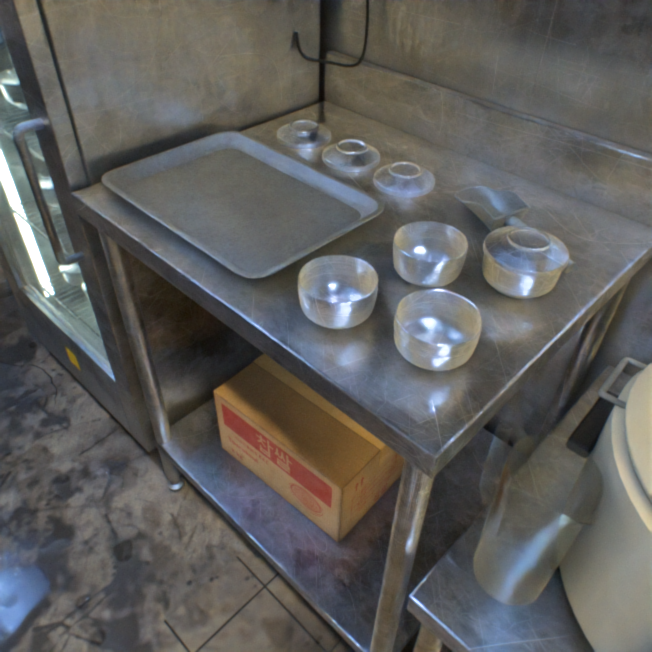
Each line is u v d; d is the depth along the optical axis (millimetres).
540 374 1267
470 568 821
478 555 835
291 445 1152
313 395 1249
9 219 1549
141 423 1390
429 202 979
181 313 1308
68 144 944
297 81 1230
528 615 776
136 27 932
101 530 1440
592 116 943
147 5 929
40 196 980
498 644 749
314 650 1250
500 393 664
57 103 902
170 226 864
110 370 1394
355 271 768
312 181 1008
